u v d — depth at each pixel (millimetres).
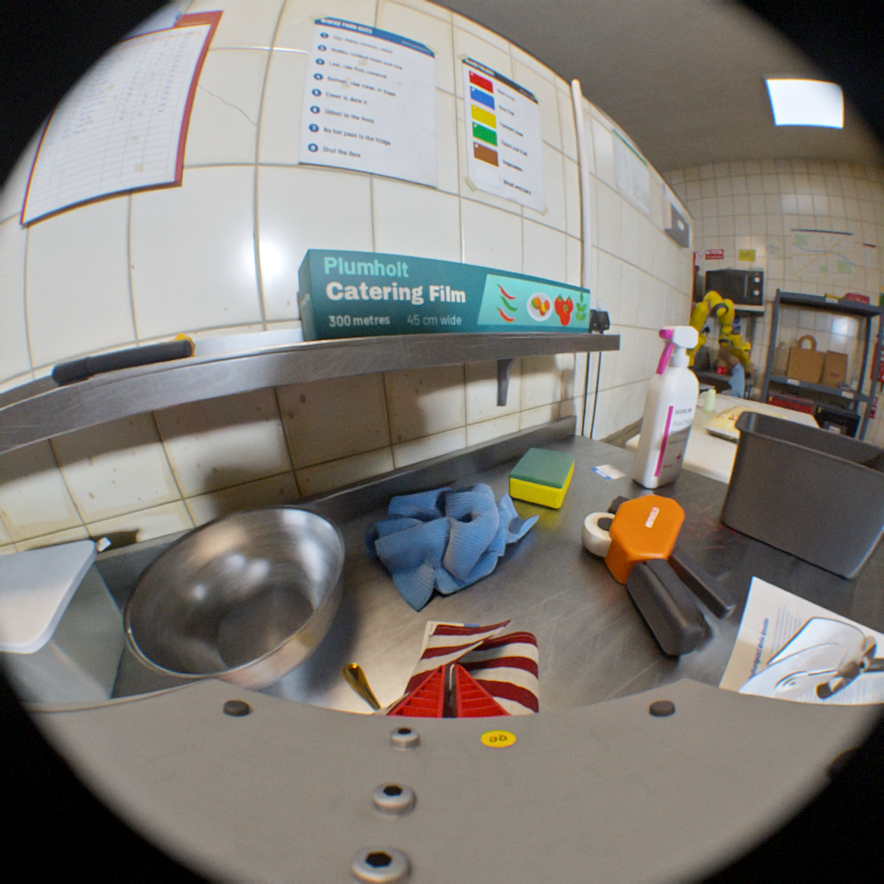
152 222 191
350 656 204
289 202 274
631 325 849
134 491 245
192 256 232
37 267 111
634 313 845
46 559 115
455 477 494
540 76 402
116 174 135
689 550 292
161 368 138
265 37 154
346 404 390
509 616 243
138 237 187
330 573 262
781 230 1400
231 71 160
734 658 155
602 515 324
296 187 272
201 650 172
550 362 634
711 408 867
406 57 265
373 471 442
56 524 175
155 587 174
